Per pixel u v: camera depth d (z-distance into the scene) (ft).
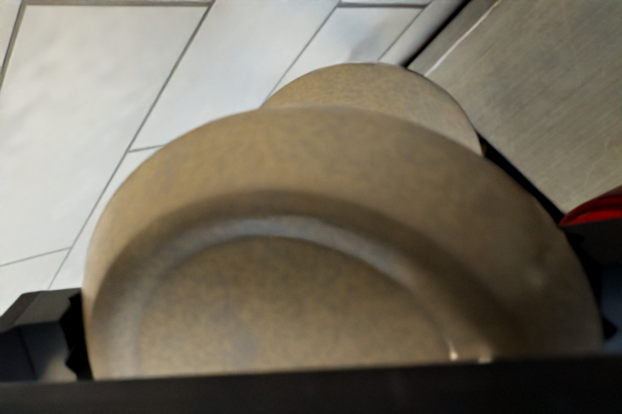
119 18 0.800
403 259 0.218
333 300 0.243
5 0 0.682
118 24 0.809
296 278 0.247
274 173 0.234
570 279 0.218
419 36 1.325
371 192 0.219
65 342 0.332
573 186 1.333
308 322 0.251
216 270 0.264
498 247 0.211
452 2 1.263
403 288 0.227
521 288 0.209
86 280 0.316
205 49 0.960
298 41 1.083
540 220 0.221
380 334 0.238
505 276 0.208
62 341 0.332
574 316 0.216
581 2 1.259
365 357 0.244
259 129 0.253
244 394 0.166
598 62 1.255
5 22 0.709
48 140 0.957
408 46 1.341
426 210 0.214
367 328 0.240
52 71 0.823
